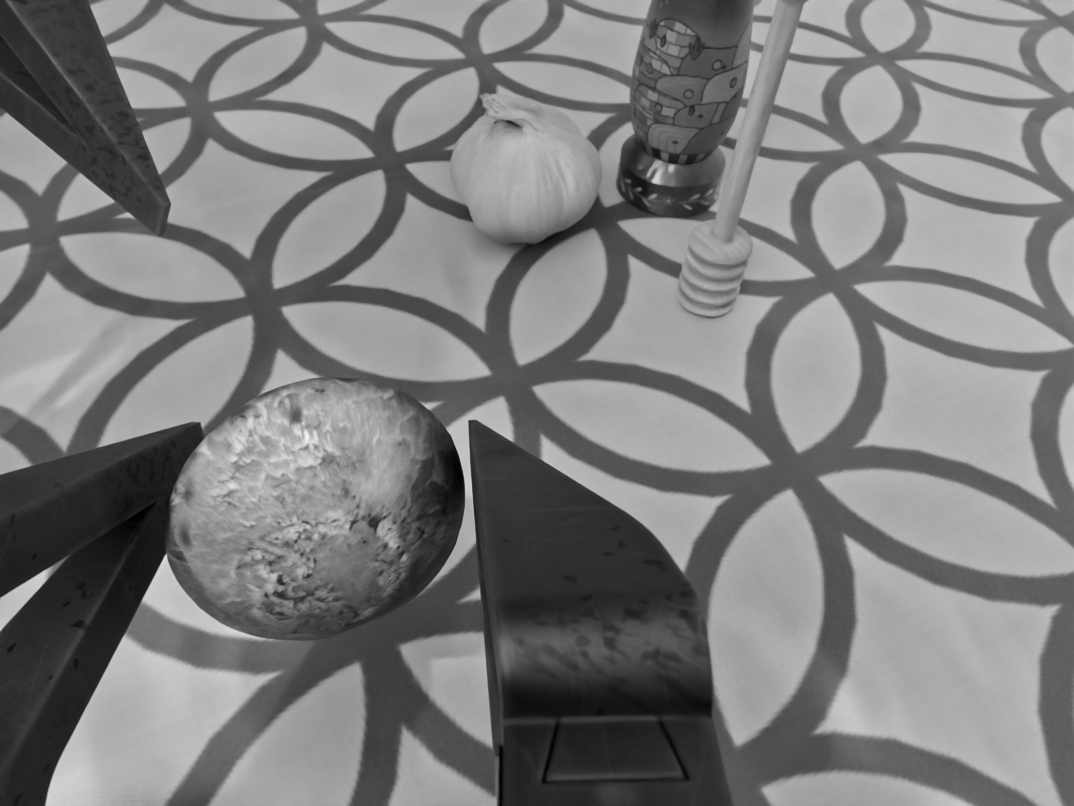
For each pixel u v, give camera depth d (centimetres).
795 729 17.8
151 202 13.9
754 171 31.7
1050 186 32.1
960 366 25.4
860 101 35.6
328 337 24.7
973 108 35.7
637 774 6.8
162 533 13.1
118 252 26.7
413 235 28.1
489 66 35.8
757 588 20.0
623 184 29.7
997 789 17.3
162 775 16.6
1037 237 29.9
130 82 33.4
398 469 12.6
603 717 7.2
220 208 28.4
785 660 18.9
